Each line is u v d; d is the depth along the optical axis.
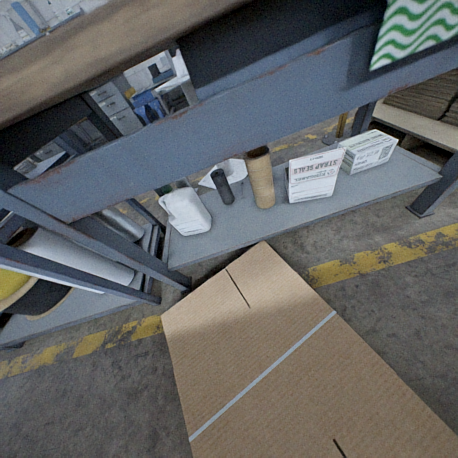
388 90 0.333
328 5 0.275
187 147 0.342
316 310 0.611
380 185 0.716
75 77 0.212
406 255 0.719
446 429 0.393
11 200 0.350
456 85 0.828
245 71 0.318
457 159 0.596
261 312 0.662
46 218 0.400
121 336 0.890
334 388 0.485
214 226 0.870
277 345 0.584
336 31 0.301
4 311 0.860
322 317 0.594
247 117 0.321
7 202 0.351
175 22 0.194
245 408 0.514
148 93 2.551
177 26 0.196
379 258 0.743
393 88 0.332
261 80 0.281
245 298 0.712
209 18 0.198
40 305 0.930
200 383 0.584
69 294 1.004
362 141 0.758
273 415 0.488
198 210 0.754
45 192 0.356
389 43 0.240
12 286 0.850
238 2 0.192
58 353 0.943
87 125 3.213
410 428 0.408
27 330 0.935
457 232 0.713
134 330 0.889
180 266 0.797
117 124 2.784
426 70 0.319
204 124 0.315
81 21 0.181
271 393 0.517
